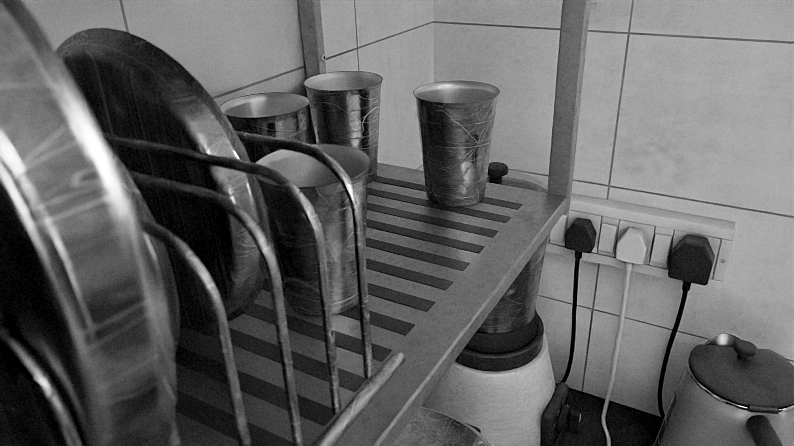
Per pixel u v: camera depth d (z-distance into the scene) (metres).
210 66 0.530
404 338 0.375
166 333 0.182
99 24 0.434
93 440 0.185
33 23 0.151
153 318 0.179
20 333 0.176
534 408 0.813
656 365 0.911
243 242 0.315
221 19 0.530
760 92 0.701
